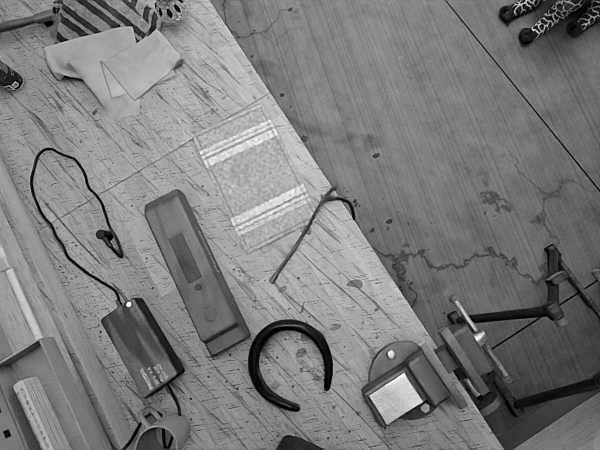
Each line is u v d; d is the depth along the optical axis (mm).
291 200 933
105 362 894
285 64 1995
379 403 762
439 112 1900
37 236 950
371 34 1997
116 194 965
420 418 814
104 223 954
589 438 1311
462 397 721
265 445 842
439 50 1959
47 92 1028
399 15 2007
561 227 1768
